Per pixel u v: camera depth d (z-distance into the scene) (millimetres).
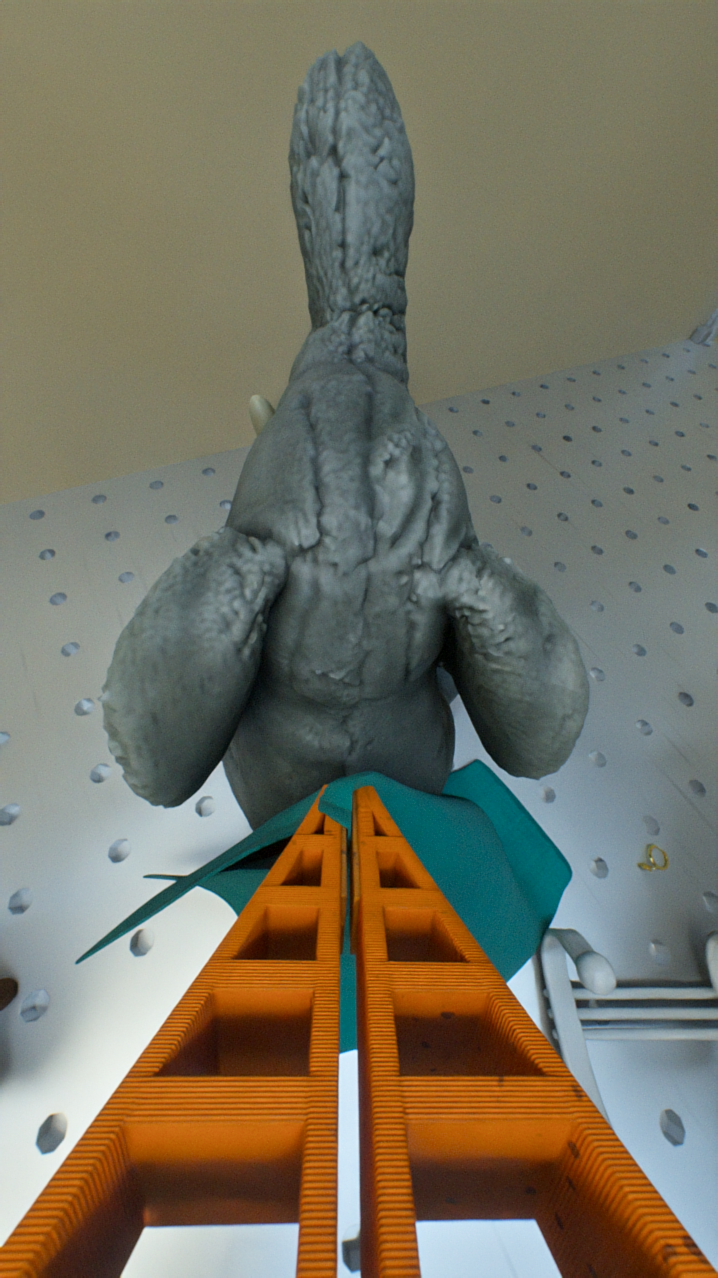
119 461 386
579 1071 200
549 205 393
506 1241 183
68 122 229
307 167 130
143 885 236
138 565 347
